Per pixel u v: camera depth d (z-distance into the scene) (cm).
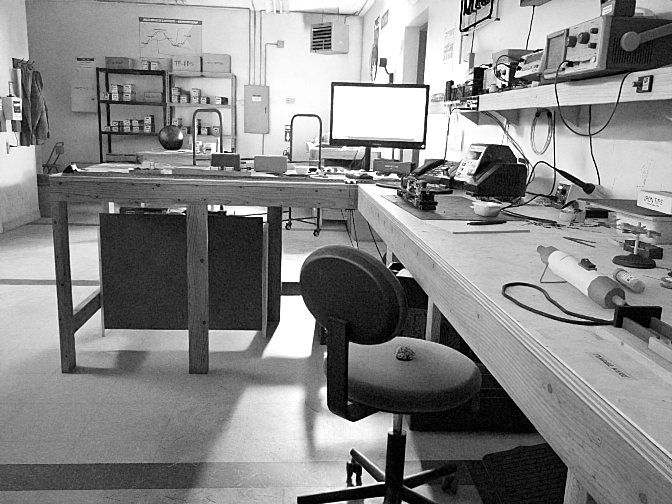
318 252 151.1
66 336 274.8
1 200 598.8
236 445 222.1
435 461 216.4
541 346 74.8
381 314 138.7
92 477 199.1
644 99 131.6
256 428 235.0
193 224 268.5
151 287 321.0
